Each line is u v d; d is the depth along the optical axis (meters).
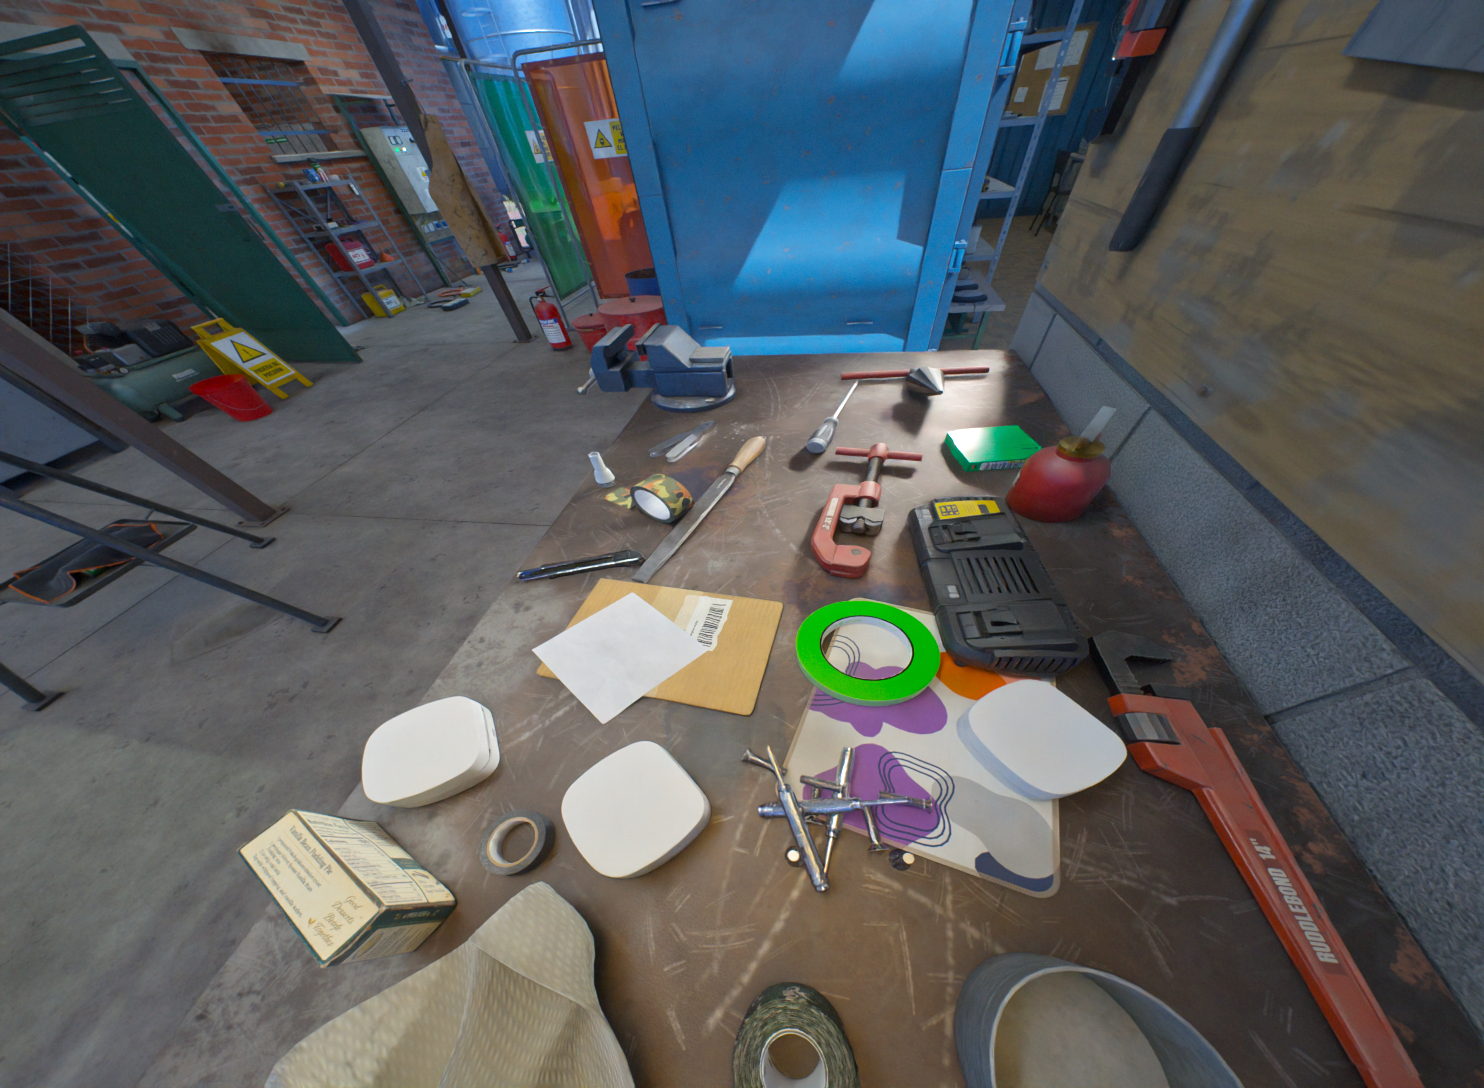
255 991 0.304
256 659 1.519
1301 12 0.383
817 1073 0.252
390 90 2.612
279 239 4.049
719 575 0.555
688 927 0.311
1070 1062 0.253
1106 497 0.604
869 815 0.343
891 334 2.162
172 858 1.088
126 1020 0.881
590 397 2.875
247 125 3.779
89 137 2.703
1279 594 0.385
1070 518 0.569
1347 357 0.328
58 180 2.899
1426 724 0.285
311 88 4.281
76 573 1.317
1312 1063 0.248
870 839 0.333
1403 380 0.294
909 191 1.719
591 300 4.657
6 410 2.420
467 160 5.964
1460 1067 0.243
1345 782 0.326
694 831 0.331
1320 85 0.362
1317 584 0.356
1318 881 0.303
